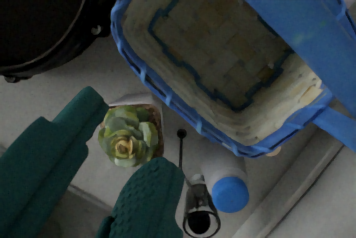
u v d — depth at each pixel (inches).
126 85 12.94
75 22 9.05
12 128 14.10
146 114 10.34
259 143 8.95
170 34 11.67
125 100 11.58
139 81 12.84
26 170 2.09
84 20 9.15
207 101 10.79
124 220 3.36
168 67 9.91
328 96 7.98
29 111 13.65
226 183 10.08
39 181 2.14
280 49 11.79
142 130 9.90
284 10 3.22
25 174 2.07
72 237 16.50
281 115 9.40
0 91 13.27
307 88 9.02
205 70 12.12
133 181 4.03
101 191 15.45
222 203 10.18
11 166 2.02
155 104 10.66
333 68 3.47
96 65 12.60
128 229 3.07
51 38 10.10
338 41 3.34
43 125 2.44
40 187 2.14
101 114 3.16
